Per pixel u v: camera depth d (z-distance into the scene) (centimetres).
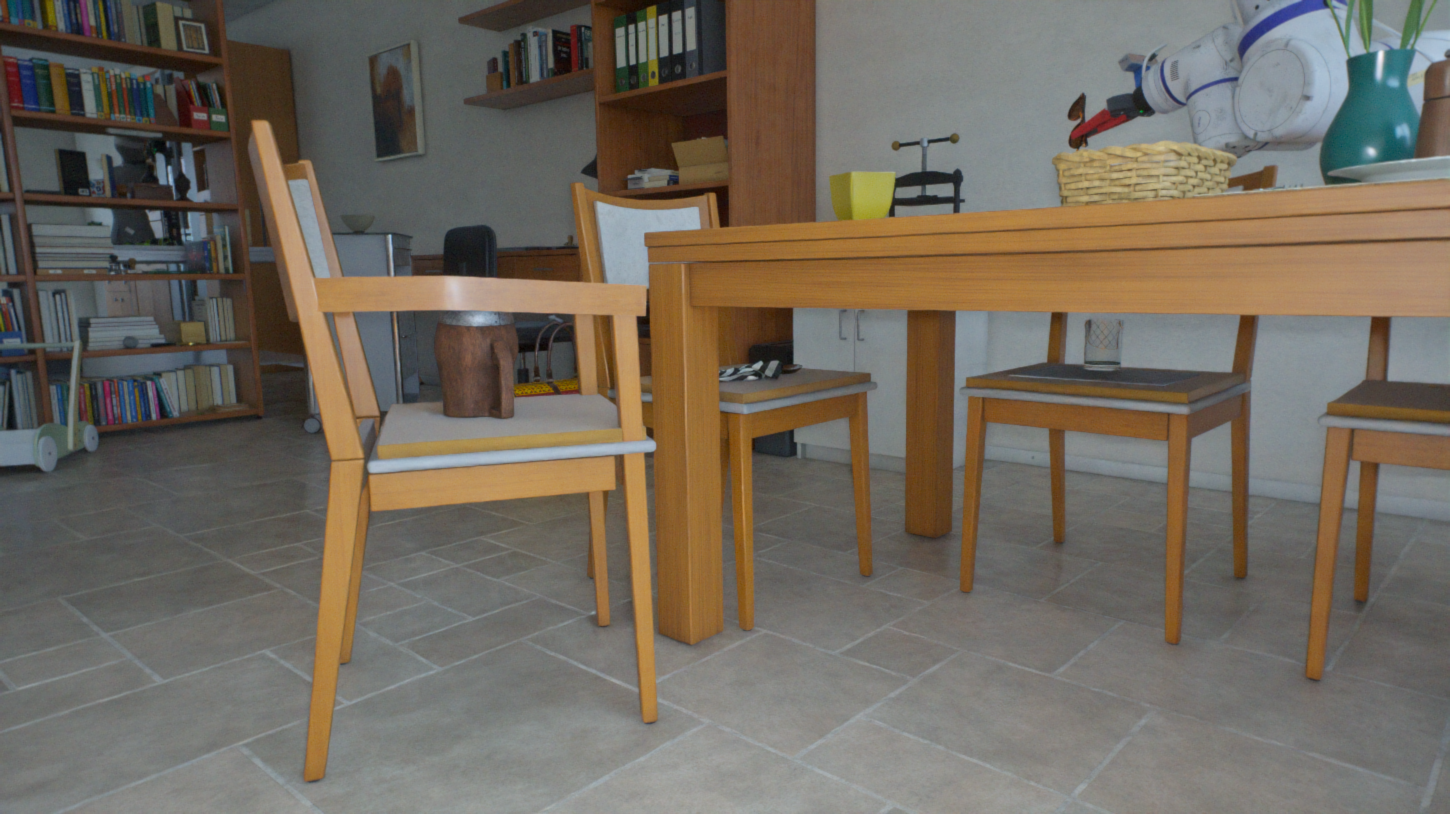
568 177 473.8
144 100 408.3
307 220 147.5
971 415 191.0
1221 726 139.5
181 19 422.0
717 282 156.5
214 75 436.4
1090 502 269.5
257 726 144.1
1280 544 227.8
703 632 171.6
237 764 133.2
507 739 137.9
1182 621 179.7
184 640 178.9
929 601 191.5
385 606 194.2
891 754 131.9
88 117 393.4
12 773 133.2
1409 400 149.3
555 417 145.7
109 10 396.7
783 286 147.0
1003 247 119.8
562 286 127.6
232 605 197.1
